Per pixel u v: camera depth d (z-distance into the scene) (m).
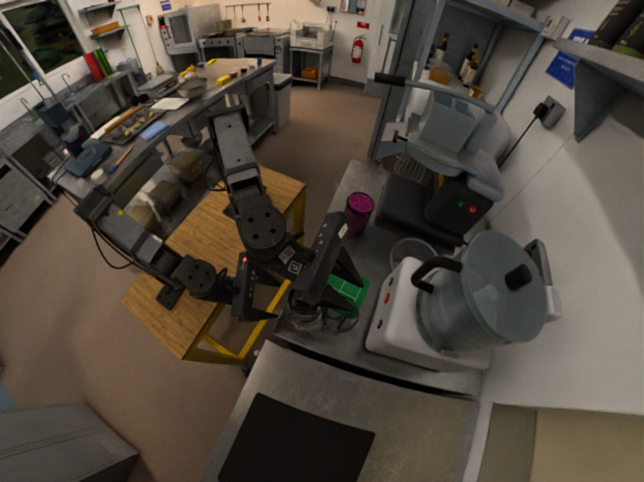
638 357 0.156
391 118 1.764
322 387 0.513
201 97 1.272
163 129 1.055
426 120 0.471
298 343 0.560
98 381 1.079
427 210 0.683
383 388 0.512
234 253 0.731
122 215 0.368
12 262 1.431
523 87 0.629
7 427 0.433
